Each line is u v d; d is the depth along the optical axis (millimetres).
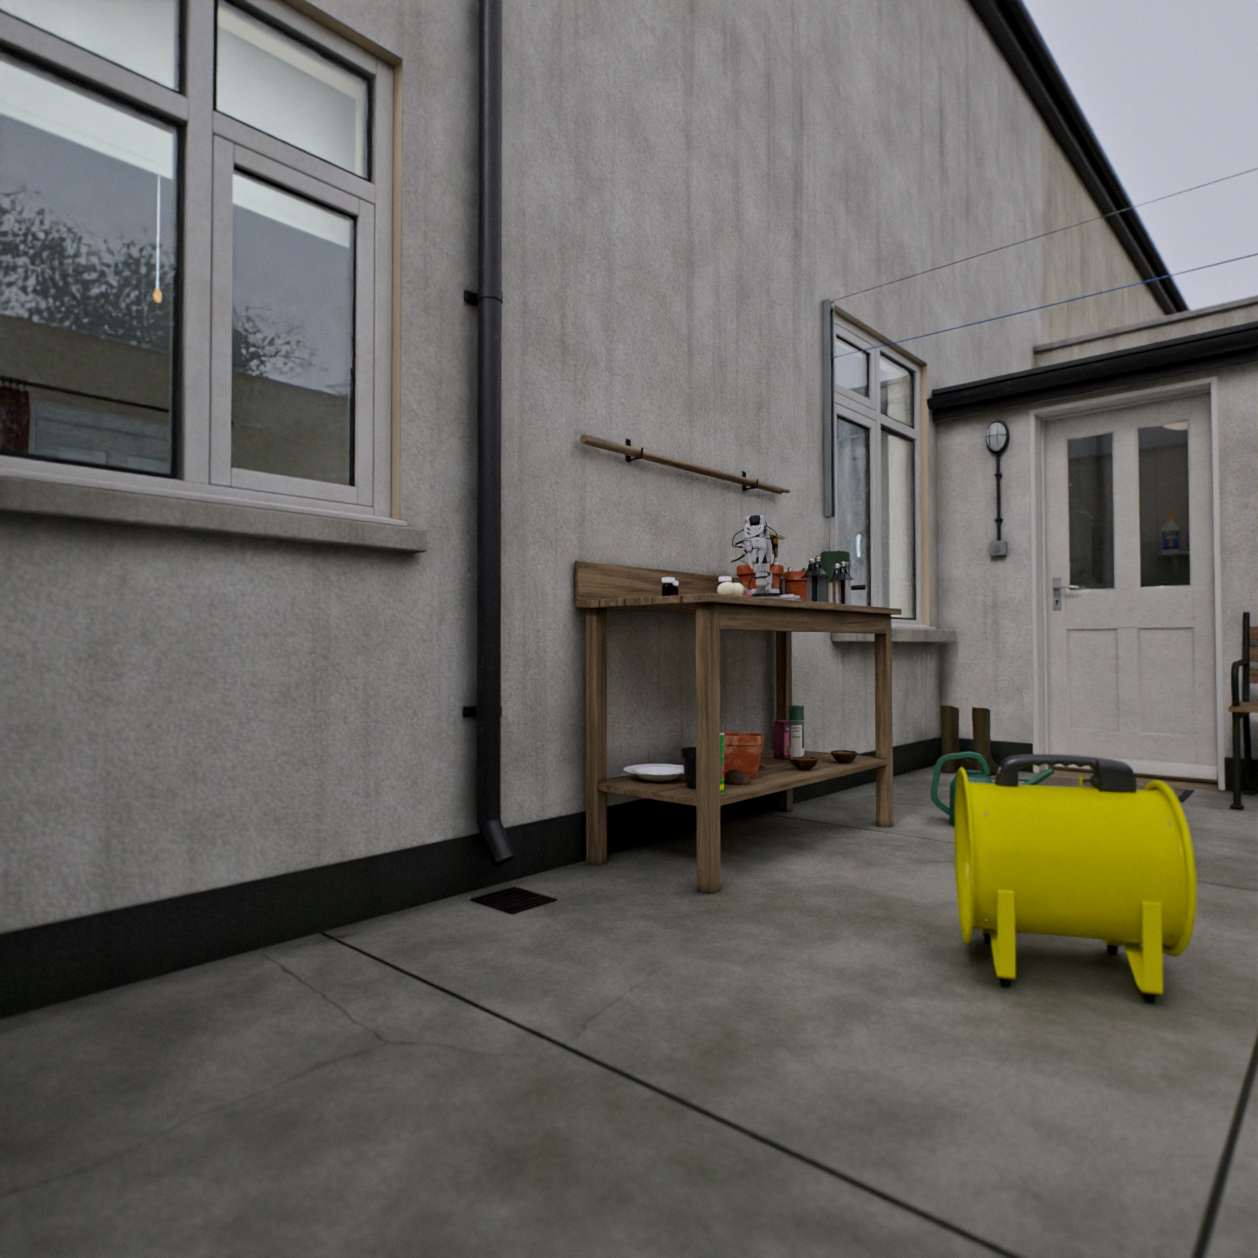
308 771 2011
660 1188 1063
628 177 2924
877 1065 1375
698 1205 1031
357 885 2098
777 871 2567
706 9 3290
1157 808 1669
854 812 3481
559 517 2647
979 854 1695
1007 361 5977
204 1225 997
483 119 2371
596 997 1644
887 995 1652
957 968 1790
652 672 2976
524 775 2521
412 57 2265
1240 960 1833
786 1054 1413
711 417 3270
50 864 1617
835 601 3345
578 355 2723
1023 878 1668
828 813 3461
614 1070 1369
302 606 2006
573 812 2672
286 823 1968
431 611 2281
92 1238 975
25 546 1595
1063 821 1686
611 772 2808
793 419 3736
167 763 1776
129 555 1728
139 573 1742
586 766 2671
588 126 2777
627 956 1862
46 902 1611
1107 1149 1145
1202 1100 1268
